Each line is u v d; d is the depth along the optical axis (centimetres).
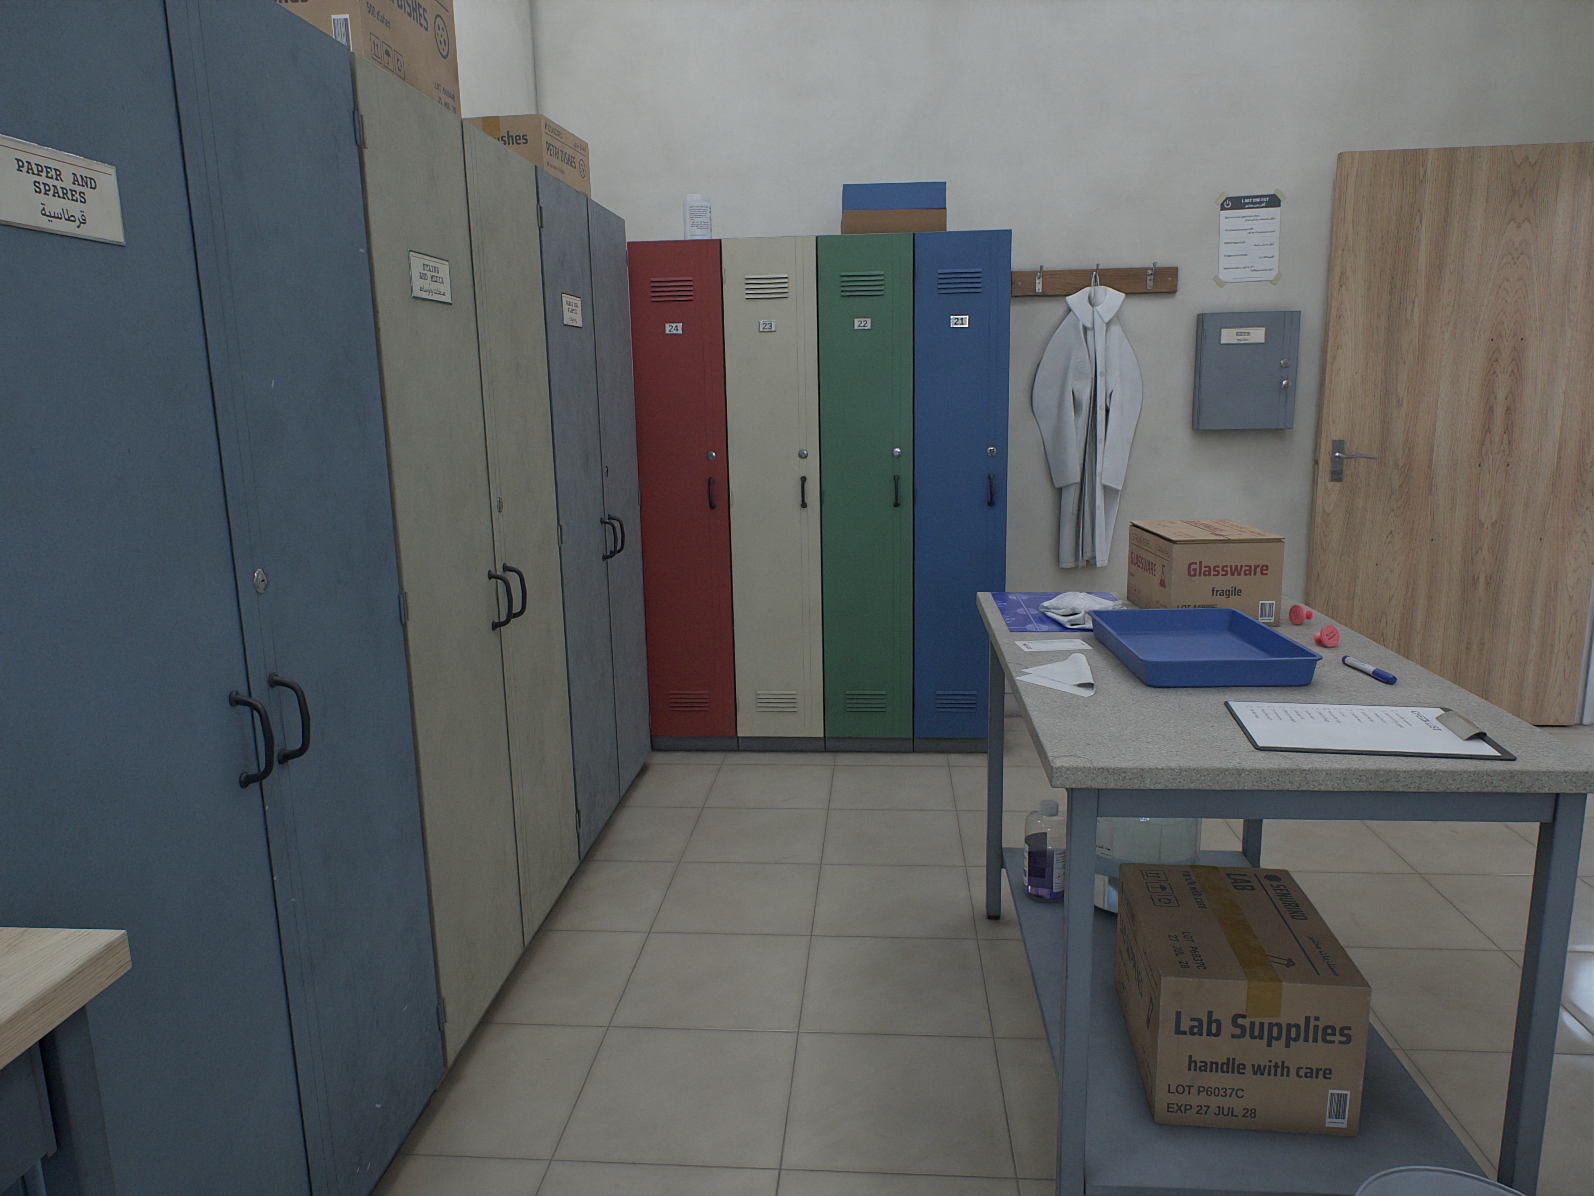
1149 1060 171.7
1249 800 142.7
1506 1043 215.4
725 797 352.7
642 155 402.9
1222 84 382.5
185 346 129.2
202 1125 131.7
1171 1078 165.8
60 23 109.8
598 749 313.1
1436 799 140.7
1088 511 402.5
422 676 194.7
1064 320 397.5
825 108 394.6
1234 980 161.5
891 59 389.6
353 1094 168.9
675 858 307.8
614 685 330.5
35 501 106.3
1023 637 212.0
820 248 358.0
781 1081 208.2
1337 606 404.1
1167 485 411.1
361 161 174.0
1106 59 384.0
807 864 302.2
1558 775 136.3
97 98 114.9
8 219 102.9
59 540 109.4
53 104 108.8
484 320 225.6
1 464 102.2
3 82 102.6
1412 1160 158.7
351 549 169.0
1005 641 209.0
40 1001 81.0
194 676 130.6
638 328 367.8
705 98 397.2
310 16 182.9
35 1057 84.9
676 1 391.5
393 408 183.7
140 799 121.1
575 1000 237.3
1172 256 395.0
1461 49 374.4
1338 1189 153.4
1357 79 378.8
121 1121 117.8
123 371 118.6
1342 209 377.4
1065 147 390.7
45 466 107.6
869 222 363.8
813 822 331.1
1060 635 213.0
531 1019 230.5
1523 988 146.8
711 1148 190.3
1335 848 305.4
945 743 391.0
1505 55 373.7
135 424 120.5
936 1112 198.5
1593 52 371.4
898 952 254.5
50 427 108.2
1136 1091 175.4
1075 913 147.2
